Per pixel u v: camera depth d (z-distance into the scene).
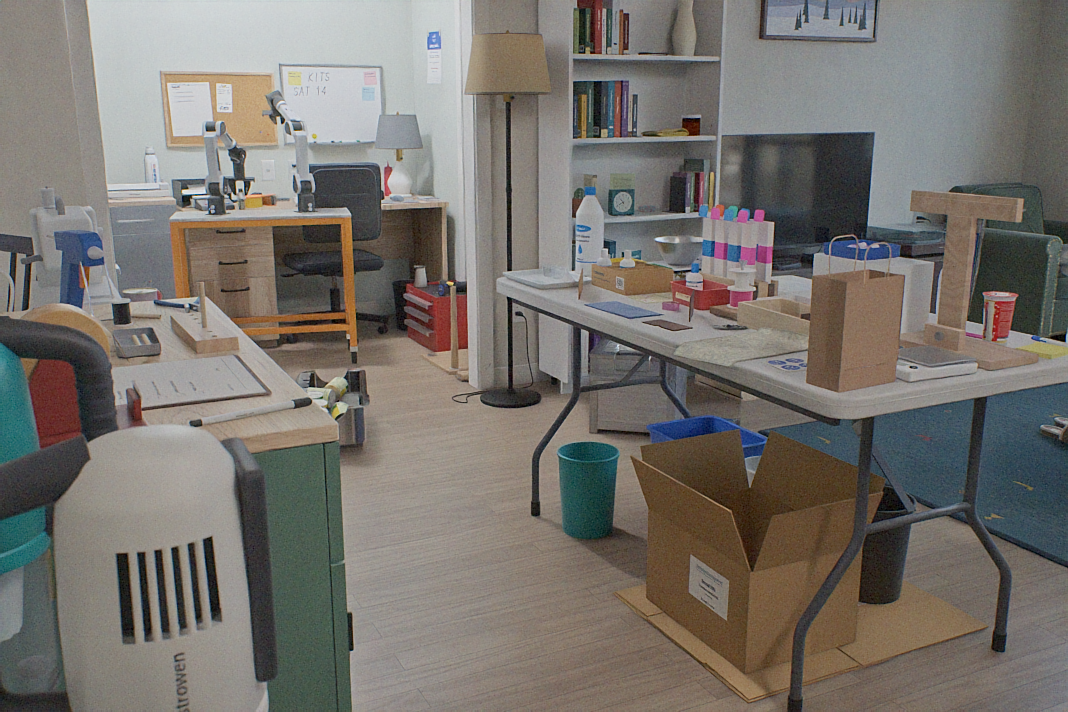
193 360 1.430
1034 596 2.668
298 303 6.061
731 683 2.248
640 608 2.580
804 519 2.193
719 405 4.367
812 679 2.269
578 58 4.189
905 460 3.664
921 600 2.622
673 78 4.697
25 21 3.544
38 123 3.627
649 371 3.864
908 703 2.192
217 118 5.626
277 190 5.865
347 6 5.819
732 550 2.243
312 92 5.823
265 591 0.510
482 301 4.534
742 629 2.267
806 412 1.956
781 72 5.004
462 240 5.640
